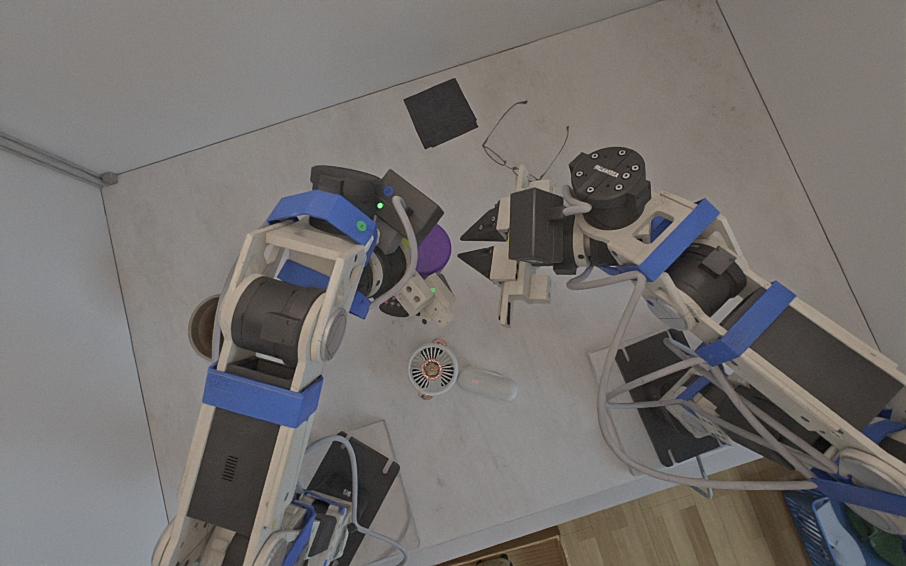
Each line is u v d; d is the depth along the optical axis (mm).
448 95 842
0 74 564
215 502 300
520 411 757
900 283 678
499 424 755
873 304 733
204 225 828
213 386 299
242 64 677
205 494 301
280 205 350
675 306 363
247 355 327
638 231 384
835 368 327
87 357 699
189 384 786
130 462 716
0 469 530
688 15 851
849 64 649
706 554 1535
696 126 818
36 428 587
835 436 328
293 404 294
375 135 841
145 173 848
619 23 854
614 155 371
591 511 732
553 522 732
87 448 650
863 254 722
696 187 801
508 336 776
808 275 771
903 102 596
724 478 1568
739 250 364
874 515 353
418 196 410
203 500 301
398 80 841
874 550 1512
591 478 736
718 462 735
